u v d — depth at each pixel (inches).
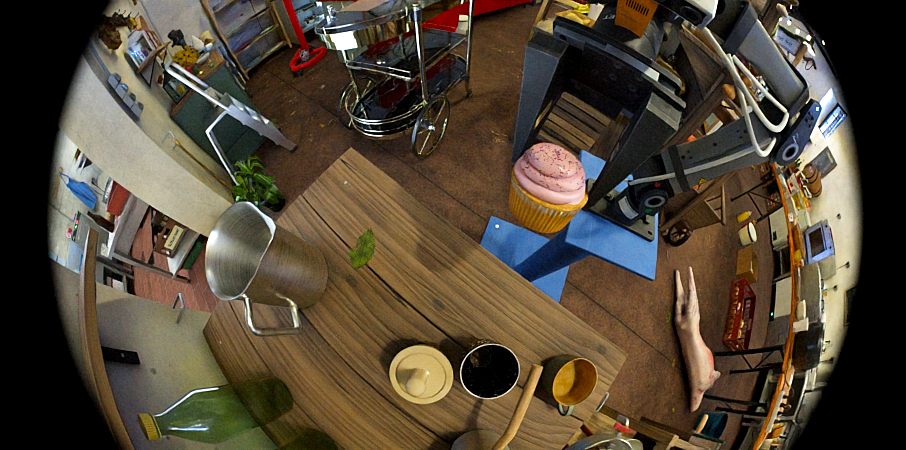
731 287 41.63
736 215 53.15
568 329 13.54
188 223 32.56
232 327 12.37
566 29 4.66
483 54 77.15
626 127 5.60
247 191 39.63
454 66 57.92
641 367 36.53
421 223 16.32
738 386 24.85
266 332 8.32
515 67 74.05
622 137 5.57
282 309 13.50
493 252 47.29
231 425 7.14
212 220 39.68
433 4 28.53
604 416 30.62
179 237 36.56
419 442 10.46
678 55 33.67
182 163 26.40
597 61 4.58
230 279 9.14
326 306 13.87
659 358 36.76
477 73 71.35
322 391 11.46
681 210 36.17
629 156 4.83
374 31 25.34
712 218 31.18
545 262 28.39
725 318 37.75
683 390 31.50
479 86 68.26
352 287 14.47
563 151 6.17
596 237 15.14
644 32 3.87
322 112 64.17
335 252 15.36
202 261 43.58
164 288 37.59
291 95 69.47
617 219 15.24
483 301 14.35
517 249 47.58
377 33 26.12
